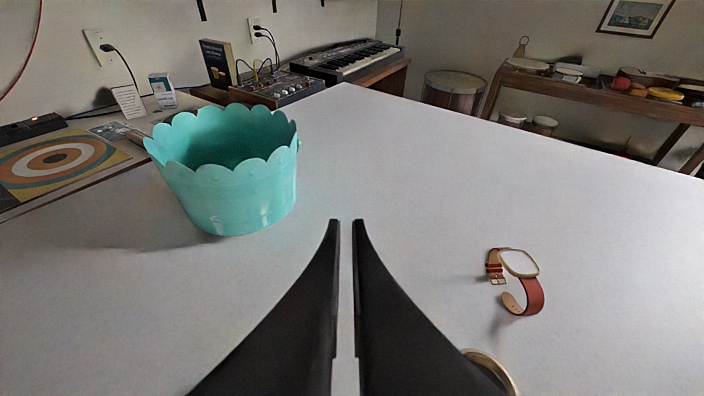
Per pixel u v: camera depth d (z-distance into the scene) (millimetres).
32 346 278
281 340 63
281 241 397
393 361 59
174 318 306
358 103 804
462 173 551
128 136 845
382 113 757
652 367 289
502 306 335
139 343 285
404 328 67
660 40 1709
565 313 332
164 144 397
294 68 1406
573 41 1912
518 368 283
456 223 442
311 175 523
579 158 618
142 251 373
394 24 2439
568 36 1912
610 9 1742
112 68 1041
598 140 2137
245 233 400
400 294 78
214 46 1171
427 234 421
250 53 1521
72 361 269
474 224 442
